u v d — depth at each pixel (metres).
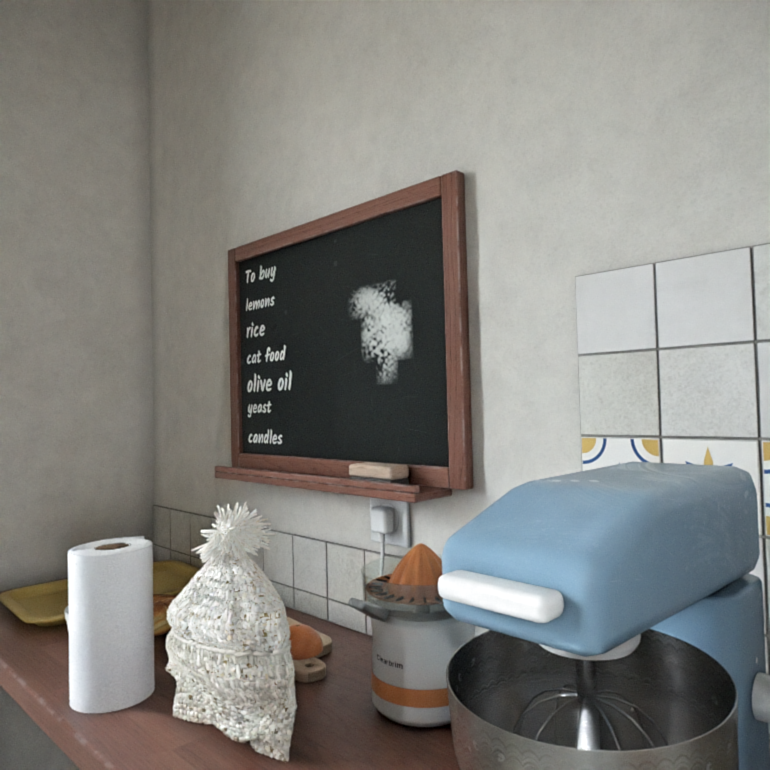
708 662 0.467
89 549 0.853
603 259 0.778
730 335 0.670
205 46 1.460
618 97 0.765
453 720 0.442
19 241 1.439
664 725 0.504
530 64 0.851
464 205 0.923
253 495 1.316
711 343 0.684
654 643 0.516
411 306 0.987
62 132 1.514
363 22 1.084
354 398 1.079
